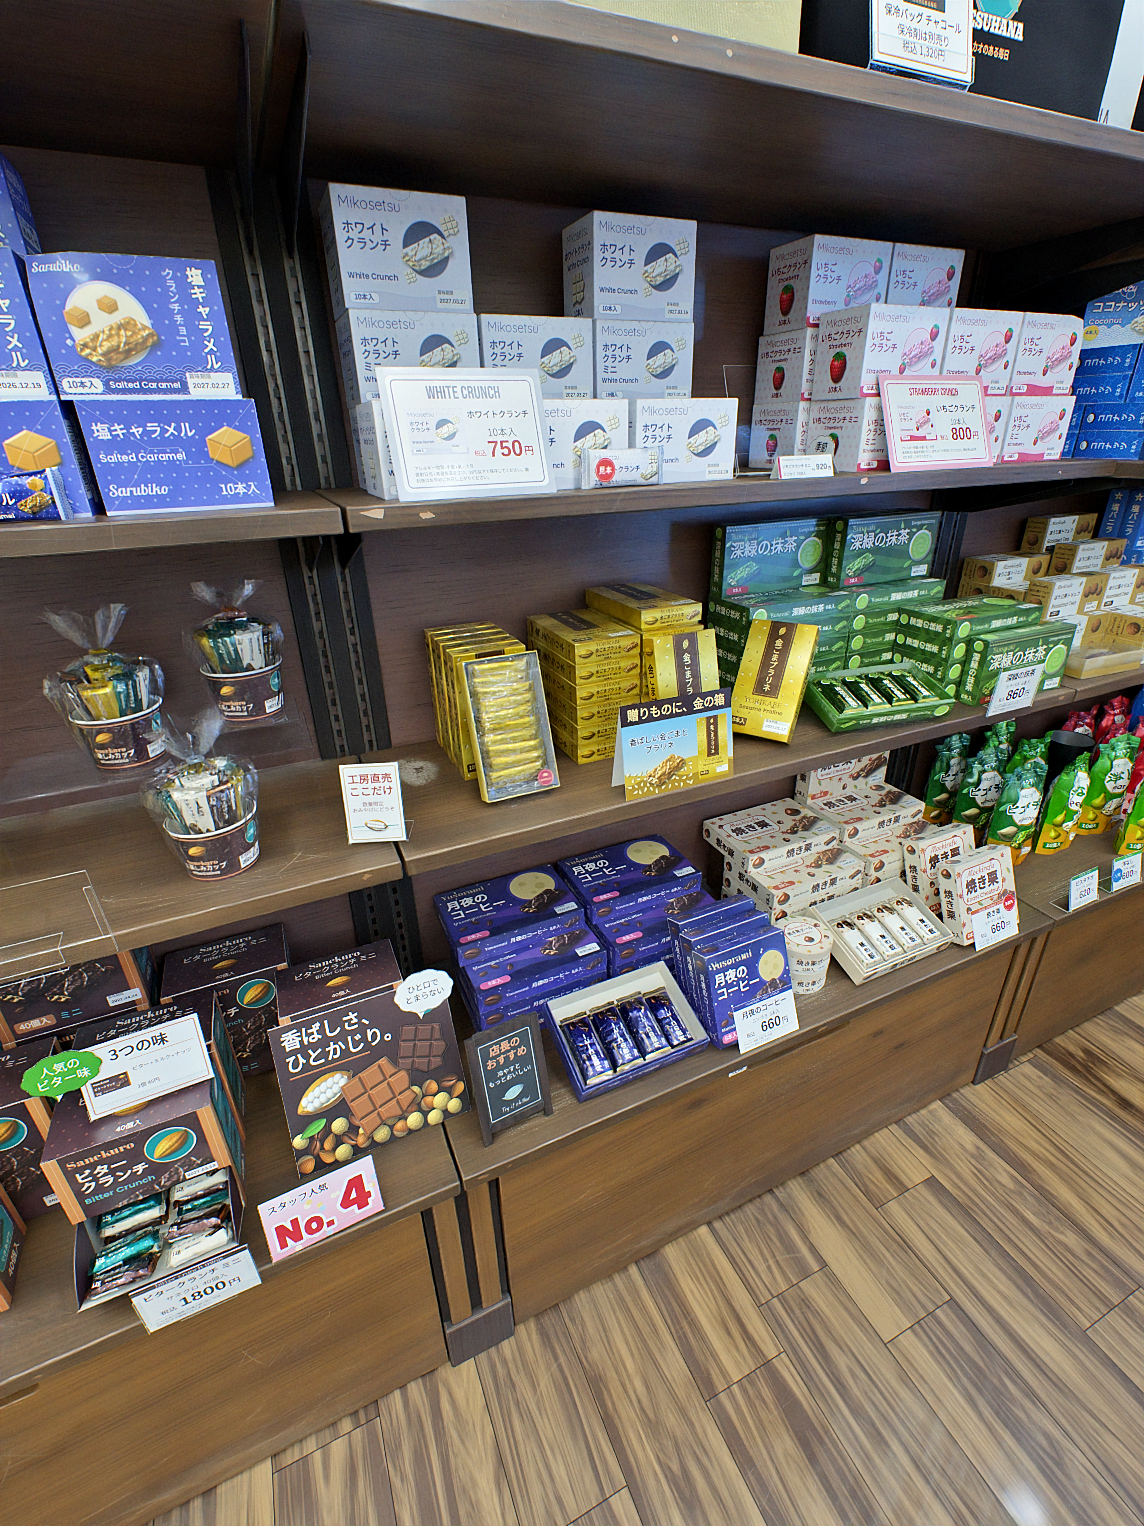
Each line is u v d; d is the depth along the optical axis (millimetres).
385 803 794
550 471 750
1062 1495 950
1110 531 1476
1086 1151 1396
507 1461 995
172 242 751
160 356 603
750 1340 1120
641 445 810
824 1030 1138
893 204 912
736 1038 1074
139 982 927
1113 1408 1033
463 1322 1063
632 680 974
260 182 754
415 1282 983
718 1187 1242
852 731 1080
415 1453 1005
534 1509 950
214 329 611
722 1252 1241
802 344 976
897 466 928
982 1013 1426
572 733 988
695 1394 1059
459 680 896
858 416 933
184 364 612
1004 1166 1372
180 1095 809
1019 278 1156
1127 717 1718
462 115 626
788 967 1110
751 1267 1217
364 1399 1038
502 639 944
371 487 774
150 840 833
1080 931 1475
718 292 1022
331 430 872
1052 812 1507
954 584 1474
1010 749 1660
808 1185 1346
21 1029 884
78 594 835
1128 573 1371
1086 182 846
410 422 690
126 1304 781
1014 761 1565
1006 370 1007
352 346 752
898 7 613
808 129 674
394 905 1180
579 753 986
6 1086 825
